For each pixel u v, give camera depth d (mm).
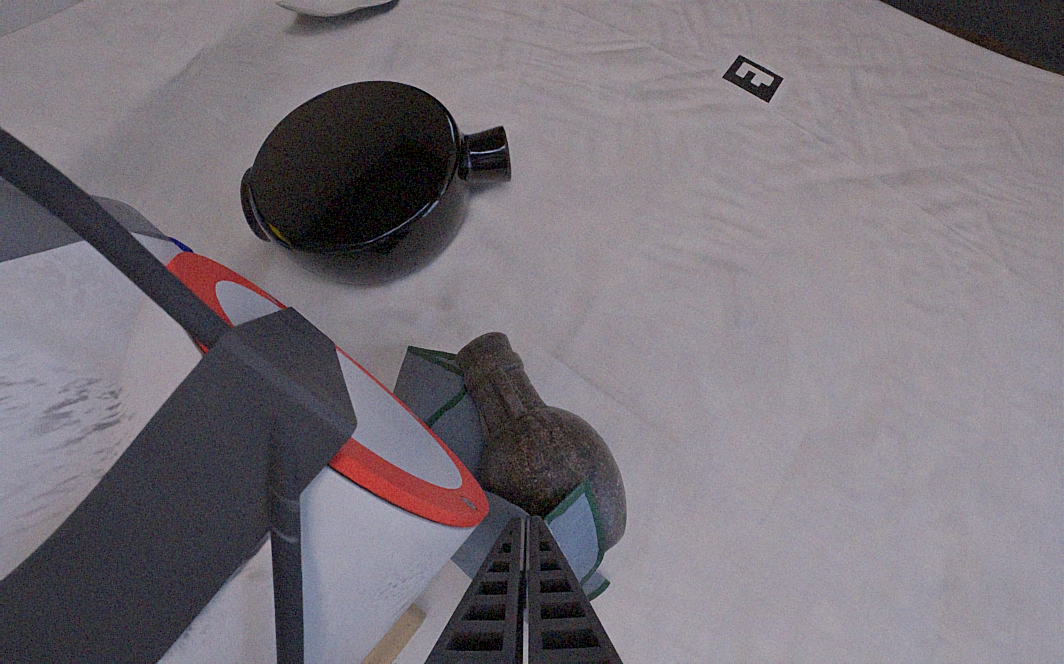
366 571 67
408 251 266
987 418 275
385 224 245
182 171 339
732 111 362
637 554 249
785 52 396
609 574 245
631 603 240
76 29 413
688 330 294
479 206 324
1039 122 378
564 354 288
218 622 53
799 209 329
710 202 328
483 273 306
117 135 357
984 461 265
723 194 331
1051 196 346
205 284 75
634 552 249
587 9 407
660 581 244
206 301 67
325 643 66
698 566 246
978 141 367
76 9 425
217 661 54
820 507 257
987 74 402
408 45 386
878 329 297
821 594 239
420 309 297
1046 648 227
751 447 269
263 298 116
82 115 368
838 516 255
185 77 382
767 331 295
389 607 77
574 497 168
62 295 52
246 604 55
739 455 268
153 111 366
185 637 51
